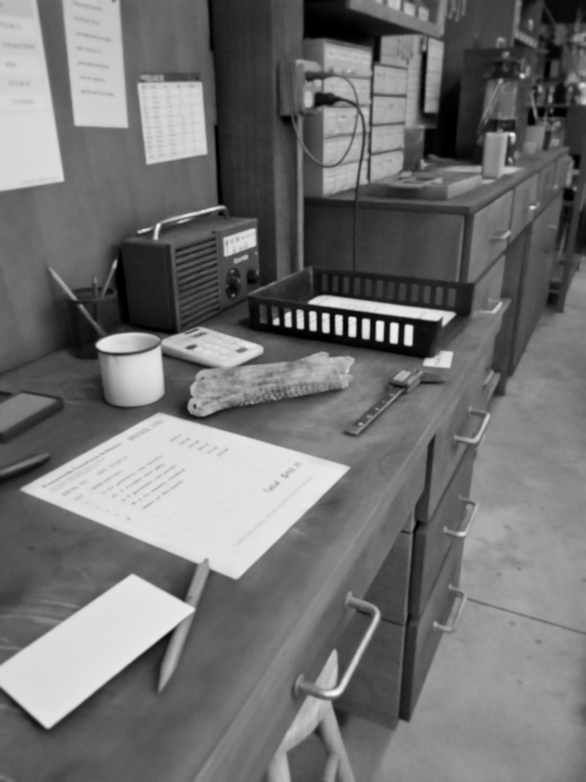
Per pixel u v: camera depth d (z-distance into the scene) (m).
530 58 2.478
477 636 1.491
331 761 1.030
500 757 1.214
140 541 0.598
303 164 1.522
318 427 0.809
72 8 0.979
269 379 0.866
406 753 1.222
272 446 0.763
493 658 1.431
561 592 1.624
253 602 0.523
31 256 0.991
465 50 2.462
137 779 0.386
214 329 1.170
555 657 1.432
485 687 1.360
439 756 1.216
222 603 0.522
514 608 1.573
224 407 0.844
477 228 1.476
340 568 0.572
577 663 1.417
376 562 0.710
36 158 0.966
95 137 1.067
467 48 2.693
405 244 1.476
